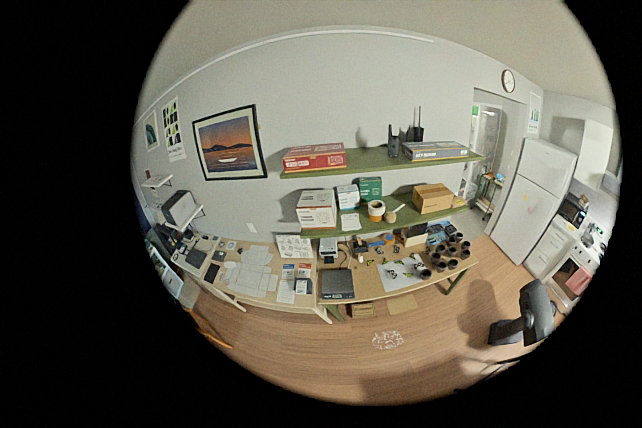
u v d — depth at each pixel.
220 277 0.610
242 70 0.670
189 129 0.640
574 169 0.861
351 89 0.902
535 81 1.104
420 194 1.010
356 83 0.894
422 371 0.418
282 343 0.591
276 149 0.921
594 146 0.477
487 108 2.144
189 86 0.521
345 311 1.144
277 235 1.045
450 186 1.354
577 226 0.612
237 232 1.056
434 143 0.929
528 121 1.369
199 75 0.535
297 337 0.725
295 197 1.069
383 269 1.032
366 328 0.962
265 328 0.685
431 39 0.864
